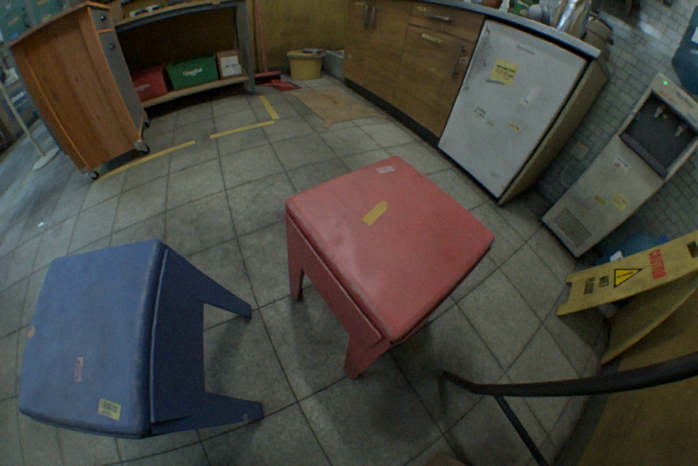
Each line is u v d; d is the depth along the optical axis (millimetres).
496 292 753
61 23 297
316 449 423
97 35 465
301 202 337
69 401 112
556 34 474
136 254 246
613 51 519
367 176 393
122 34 962
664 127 386
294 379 528
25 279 457
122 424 125
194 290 345
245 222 826
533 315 701
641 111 455
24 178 824
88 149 757
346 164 1115
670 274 318
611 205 668
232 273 693
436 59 1015
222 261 714
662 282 335
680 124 316
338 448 430
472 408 505
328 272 294
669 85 278
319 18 1761
